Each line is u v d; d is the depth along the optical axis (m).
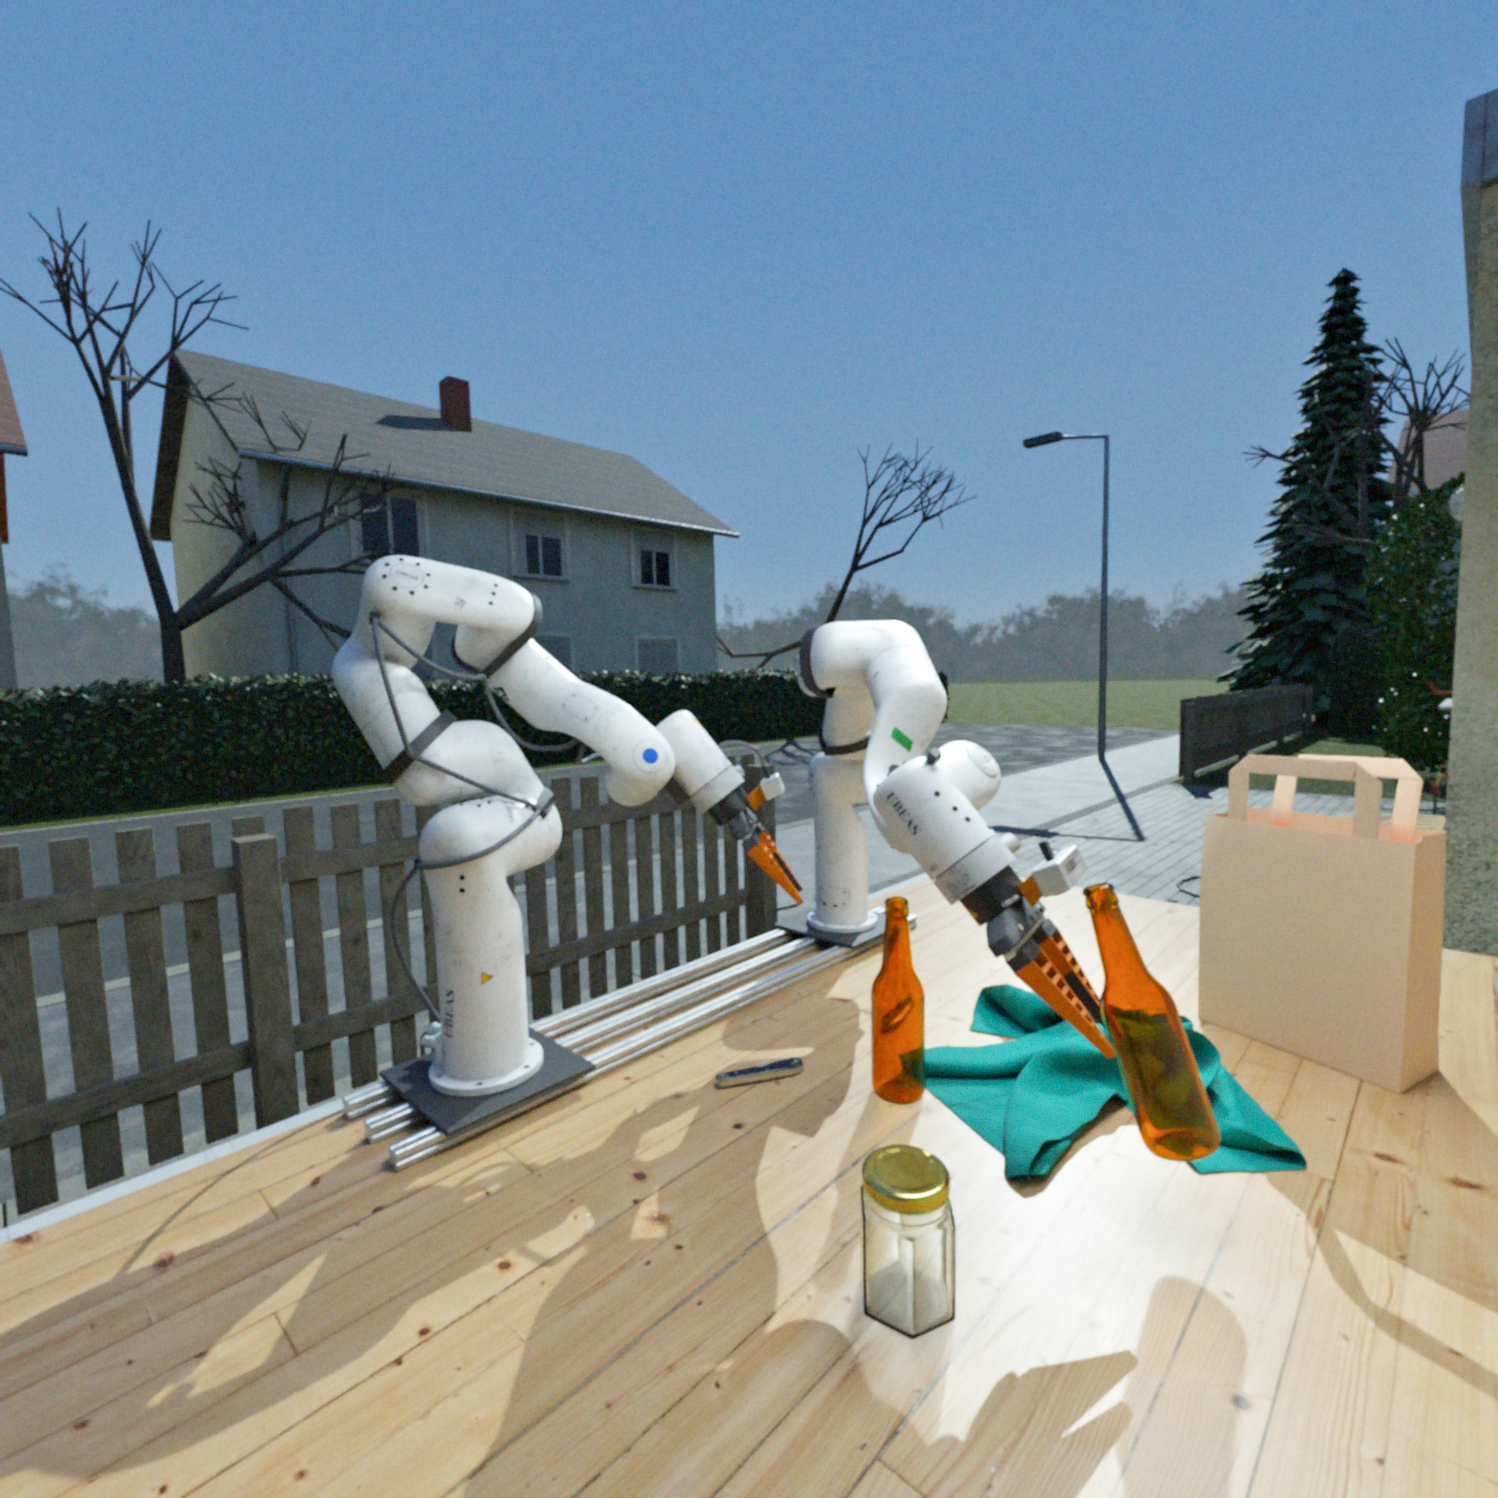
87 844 1.860
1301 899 0.893
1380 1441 0.459
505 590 0.922
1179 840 5.690
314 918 2.231
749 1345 0.536
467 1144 0.780
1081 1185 0.694
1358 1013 0.855
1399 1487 0.433
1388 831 0.901
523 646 0.969
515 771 0.933
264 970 2.035
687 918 3.243
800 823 6.713
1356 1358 0.514
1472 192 1.937
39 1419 0.495
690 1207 0.678
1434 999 0.851
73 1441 0.480
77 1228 0.672
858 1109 0.825
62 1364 0.535
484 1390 0.507
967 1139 0.767
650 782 0.936
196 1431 0.484
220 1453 0.470
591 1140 0.782
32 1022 1.803
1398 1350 0.519
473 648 0.948
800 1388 0.503
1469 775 2.027
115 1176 1.927
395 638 0.850
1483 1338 0.527
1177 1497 0.431
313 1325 0.563
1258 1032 0.951
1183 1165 0.718
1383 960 0.831
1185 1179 0.699
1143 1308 0.559
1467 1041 0.939
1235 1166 0.711
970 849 0.686
